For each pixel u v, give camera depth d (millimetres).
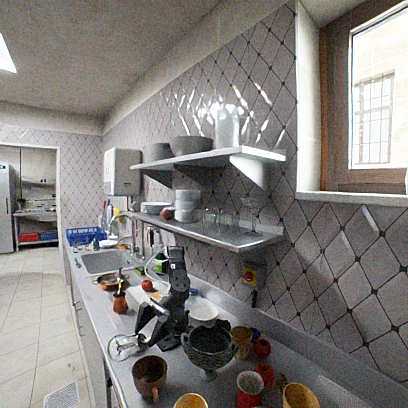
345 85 755
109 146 2743
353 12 733
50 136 2624
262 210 877
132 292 1178
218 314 1008
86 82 1930
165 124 1500
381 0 656
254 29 850
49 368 1485
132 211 1604
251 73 883
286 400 455
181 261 784
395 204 496
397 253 507
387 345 523
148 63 1655
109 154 1744
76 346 1731
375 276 547
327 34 809
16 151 4401
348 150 769
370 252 559
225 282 1061
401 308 500
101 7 1060
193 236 806
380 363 536
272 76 801
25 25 1186
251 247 666
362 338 570
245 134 932
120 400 538
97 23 1173
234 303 991
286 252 790
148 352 726
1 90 2015
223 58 1015
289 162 771
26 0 1031
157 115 1600
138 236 1964
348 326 601
